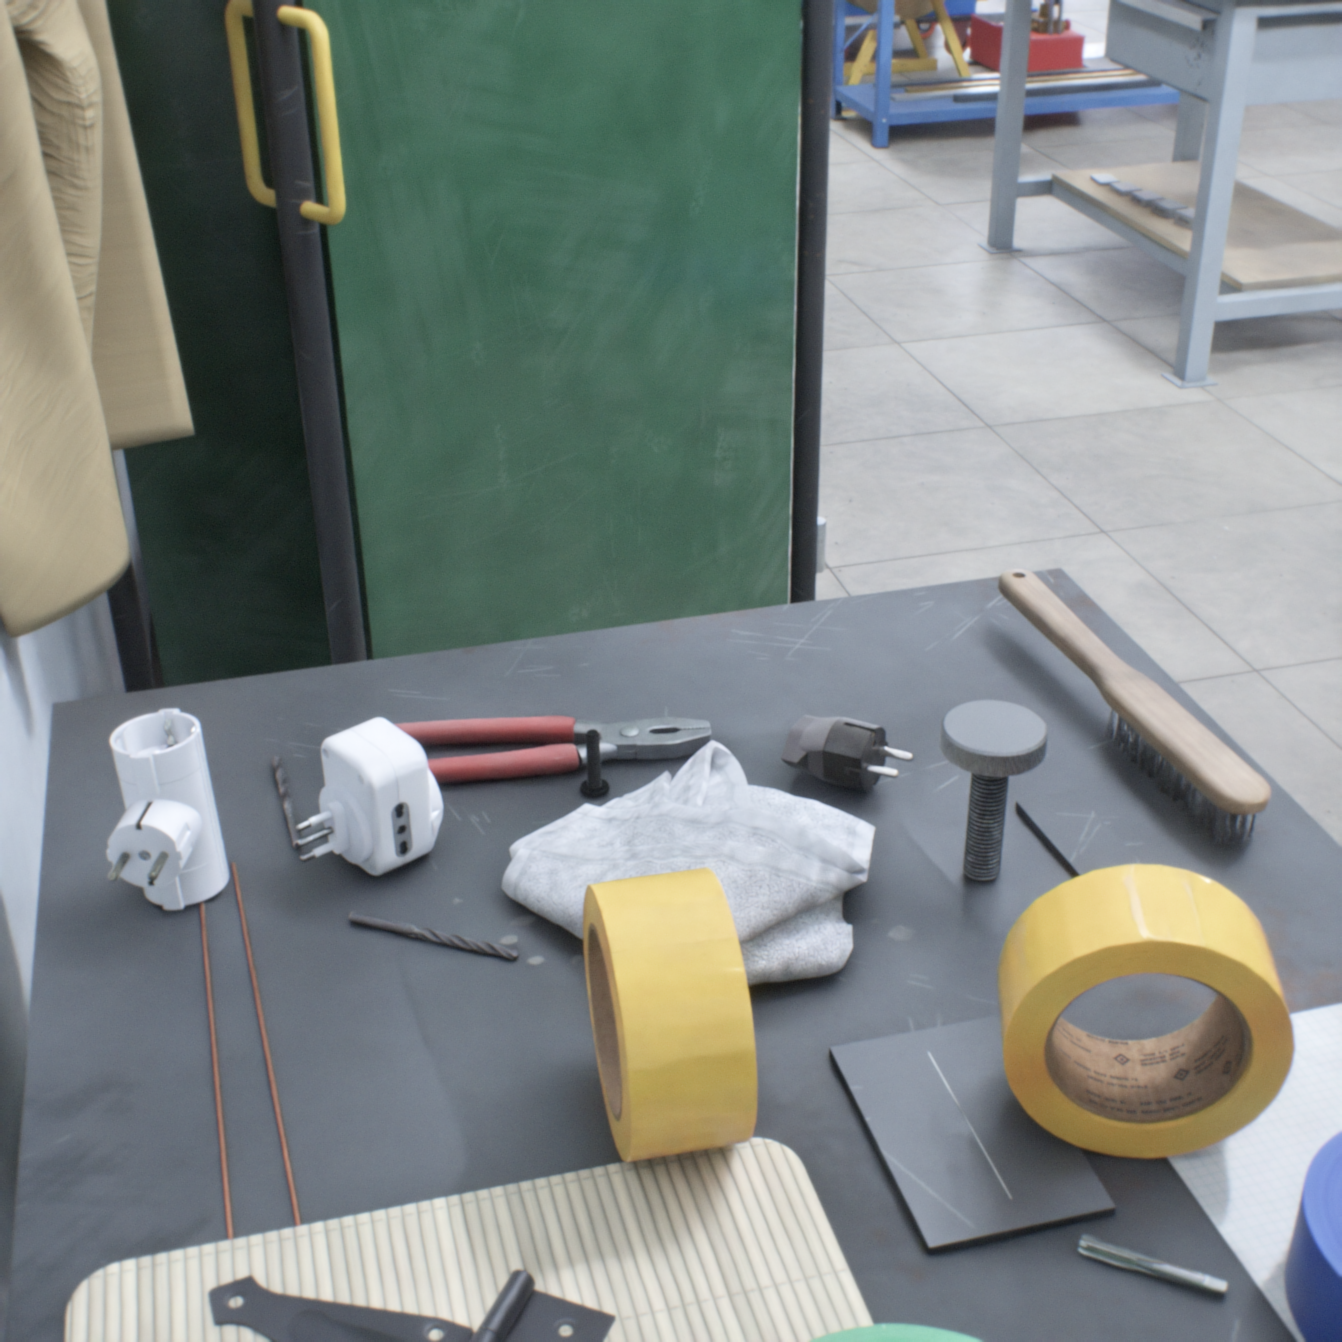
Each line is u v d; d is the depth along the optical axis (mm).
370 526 1533
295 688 1100
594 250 1604
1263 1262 703
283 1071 805
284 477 1797
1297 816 967
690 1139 716
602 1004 784
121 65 1577
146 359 1328
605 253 1615
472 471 1594
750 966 834
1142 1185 740
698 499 1824
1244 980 701
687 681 1100
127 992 854
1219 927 710
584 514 1714
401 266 1461
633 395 1704
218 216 1659
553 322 1600
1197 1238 715
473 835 962
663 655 1129
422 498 1564
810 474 1921
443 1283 695
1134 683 1020
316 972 865
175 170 1630
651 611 1833
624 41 1544
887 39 5292
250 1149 764
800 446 1906
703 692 1089
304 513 1820
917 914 898
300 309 1399
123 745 894
